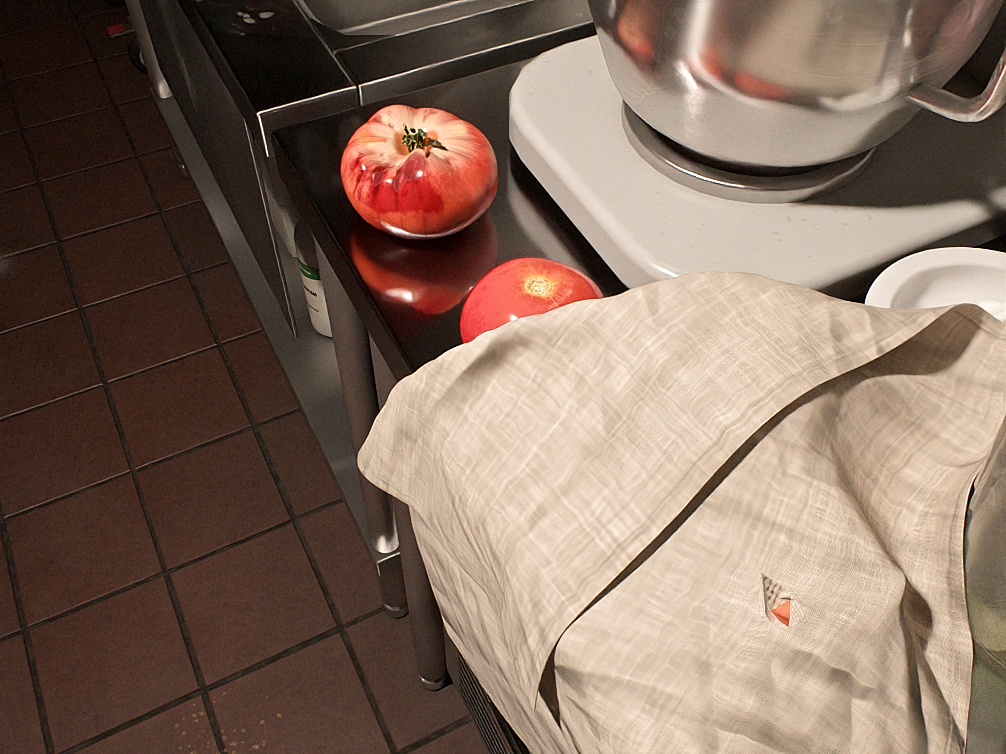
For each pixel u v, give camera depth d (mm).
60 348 1703
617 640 410
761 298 436
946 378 465
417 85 704
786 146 489
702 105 478
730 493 413
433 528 530
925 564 428
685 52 456
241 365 1684
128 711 1295
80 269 1830
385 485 556
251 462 1554
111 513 1490
